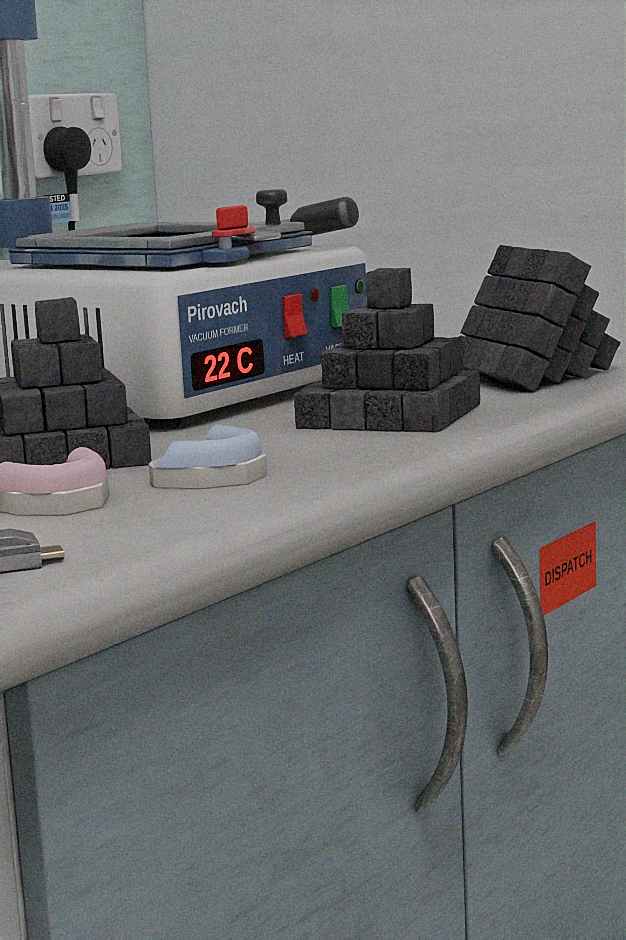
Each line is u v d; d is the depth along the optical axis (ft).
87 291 3.580
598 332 3.972
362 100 4.774
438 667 3.326
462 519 3.350
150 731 2.611
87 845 2.514
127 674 2.554
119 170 5.075
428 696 3.304
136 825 2.604
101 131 4.994
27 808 2.440
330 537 2.848
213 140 5.147
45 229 4.213
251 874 2.868
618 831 4.123
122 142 5.185
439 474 3.141
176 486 3.003
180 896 2.712
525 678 3.639
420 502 3.079
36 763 2.409
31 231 4.184
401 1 4.625
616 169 4.329
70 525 2.764
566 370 3.967
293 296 3.811
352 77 4.779
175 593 2.521
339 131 4.846
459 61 4.551
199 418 3.708
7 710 2.421
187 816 2.707
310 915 3.030
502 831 3.616
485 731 3.511
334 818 3.065
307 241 3.999
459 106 4.580
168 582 2.513
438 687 3.333
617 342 4.051
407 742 3.254
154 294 3.475
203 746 2.725
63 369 3.218
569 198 4.430
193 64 5.133
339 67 4.799
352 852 3.127
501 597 3.515
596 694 3.945
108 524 2.758
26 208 4.168
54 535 2.701
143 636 2.576
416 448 3.256
